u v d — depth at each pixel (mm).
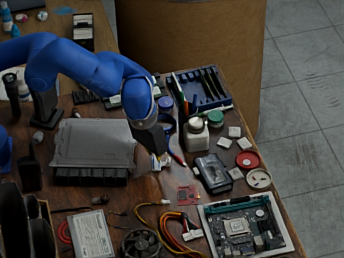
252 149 2488
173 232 2304
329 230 3460
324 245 3413
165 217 2319
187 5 3046
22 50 2315
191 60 3226
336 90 3969
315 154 3721
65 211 2356
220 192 2374
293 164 3688
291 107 3905
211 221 2307
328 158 3705
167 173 2436
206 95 2625
